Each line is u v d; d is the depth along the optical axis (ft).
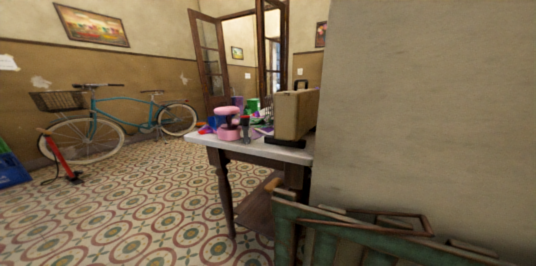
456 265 0.723
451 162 0.707
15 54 5.046
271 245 2.921
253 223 2.729
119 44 7.018
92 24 6.261
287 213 1.042
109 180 5.022
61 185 4.817
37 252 2.881
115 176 5.236
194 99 10.647
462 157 0.684
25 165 5.562
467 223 0.766
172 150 7.199
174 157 6.508
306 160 1.406
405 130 0.737
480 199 0.710
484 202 0.708
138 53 7.663
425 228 0.725
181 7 8.937
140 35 7.620
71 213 3.749
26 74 5.271
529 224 0.670
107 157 6.471
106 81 6.911
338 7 0.679
